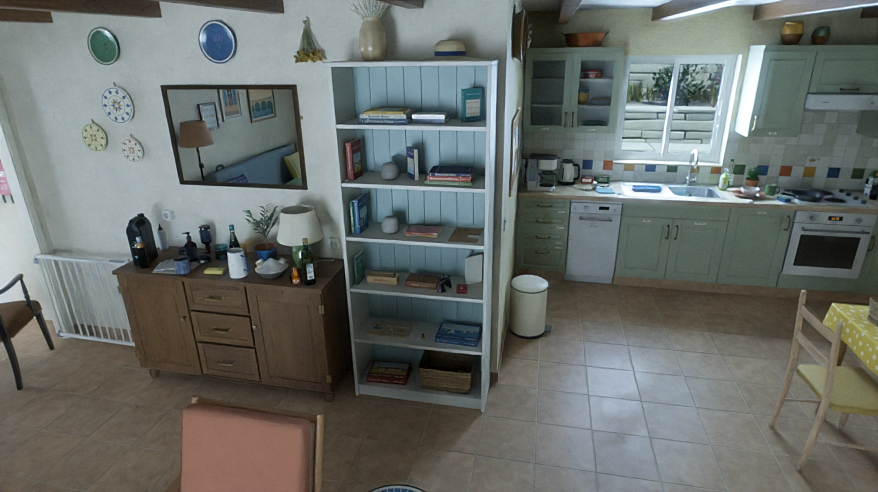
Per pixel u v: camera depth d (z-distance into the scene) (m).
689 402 3.245
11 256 4.040
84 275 3.743
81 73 3.319
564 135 4.974
